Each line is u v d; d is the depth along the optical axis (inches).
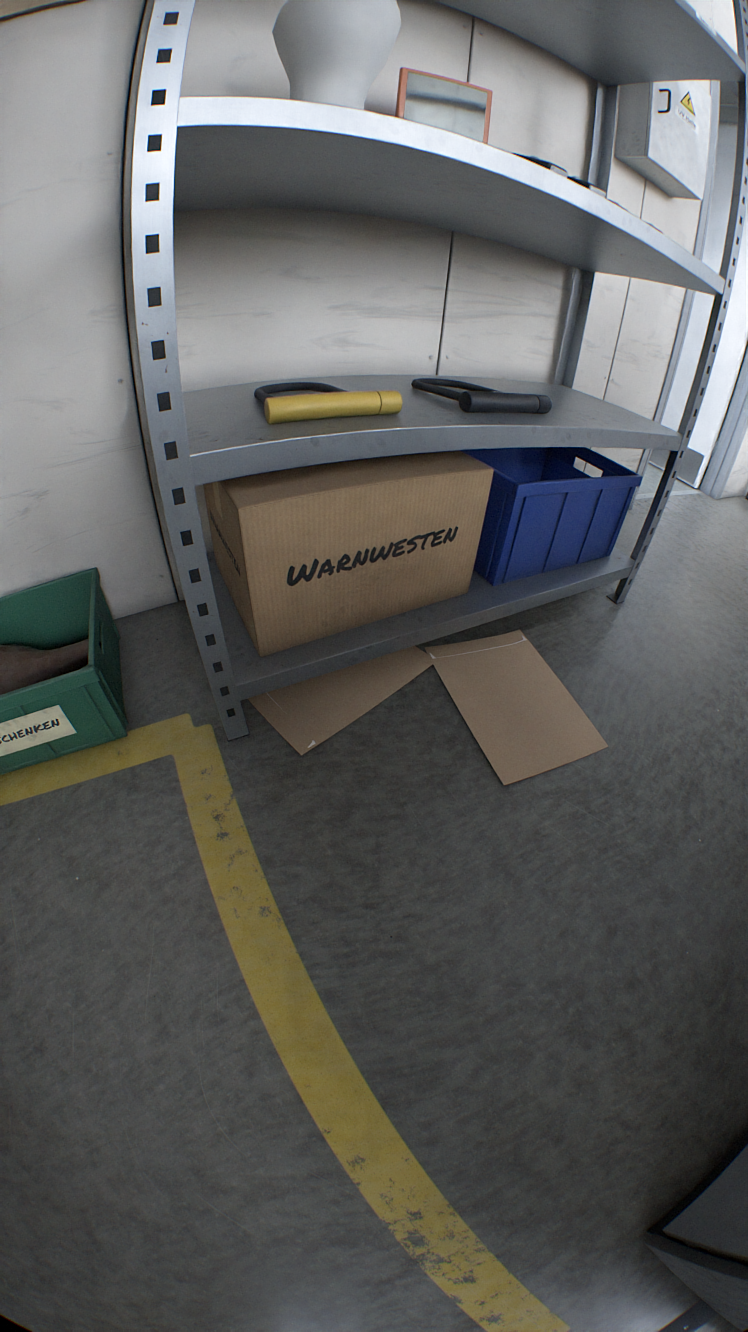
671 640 38.05
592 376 41.47
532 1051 14.60
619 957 17.93
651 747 28.56
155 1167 8.49
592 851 22.75
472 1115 12.29
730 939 17.72
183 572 18.29
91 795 22.74
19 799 21.44
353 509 22.77
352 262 24.76
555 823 24.16
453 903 20.51
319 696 30.28
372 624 29.11
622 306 36.24
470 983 17.36
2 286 14.65
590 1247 5.44
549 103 17.40
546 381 39.51
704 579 48.11
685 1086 11.77
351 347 29.55
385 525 24.55
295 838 22.68
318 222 21.65
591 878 21.49
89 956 15.87
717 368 62.18
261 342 26.35
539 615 39.06
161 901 18.96
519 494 27.91
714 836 23.03
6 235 12.46
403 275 26.90
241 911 19.29
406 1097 13.03
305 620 26.05
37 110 6.90
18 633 27.96
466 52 12.72
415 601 30.04
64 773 23.47
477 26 10.43
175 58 4.26
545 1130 11.37
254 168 11.74
